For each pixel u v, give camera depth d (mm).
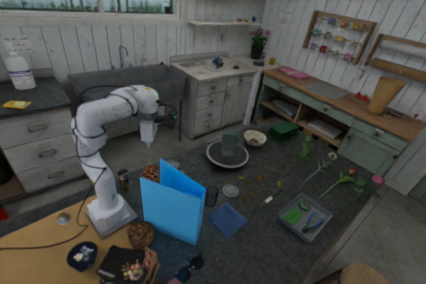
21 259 884
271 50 3658
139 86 905
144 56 2669
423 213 2610
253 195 1299
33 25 1953
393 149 2297
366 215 2479
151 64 2842
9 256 887
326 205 1311
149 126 916
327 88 2937
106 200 961
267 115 3845
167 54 2910
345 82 2961
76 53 2267
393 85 2207
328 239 1130
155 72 2818
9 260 876
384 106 2365
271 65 3451
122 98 807
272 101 3570
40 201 2118
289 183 1421
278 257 1023
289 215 1206
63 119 1923
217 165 1473
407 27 2351
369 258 2069
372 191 1455
